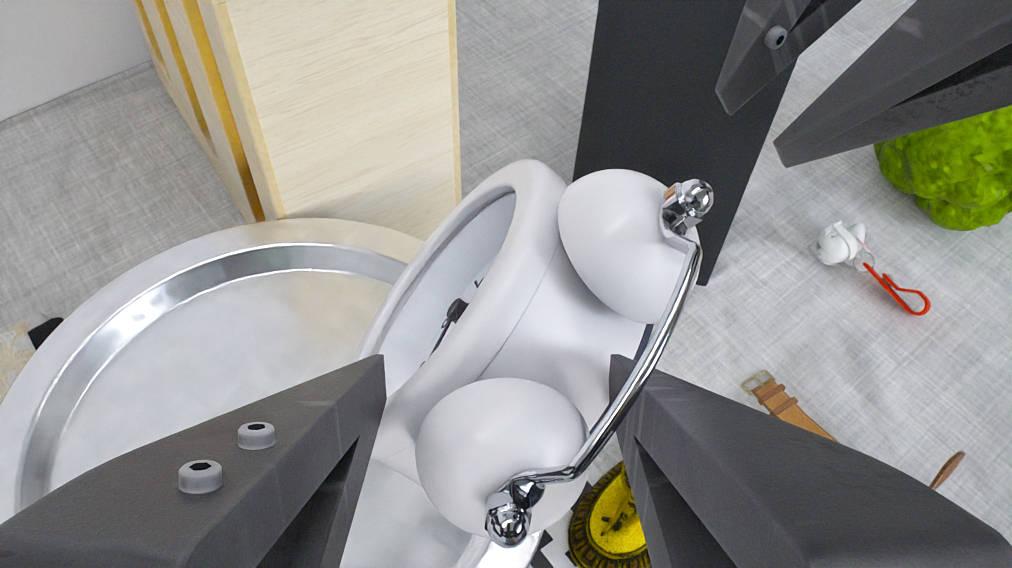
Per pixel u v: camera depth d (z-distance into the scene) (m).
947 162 0.541
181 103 0.627
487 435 0.126
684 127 0.462
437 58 0.437
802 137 0.149
